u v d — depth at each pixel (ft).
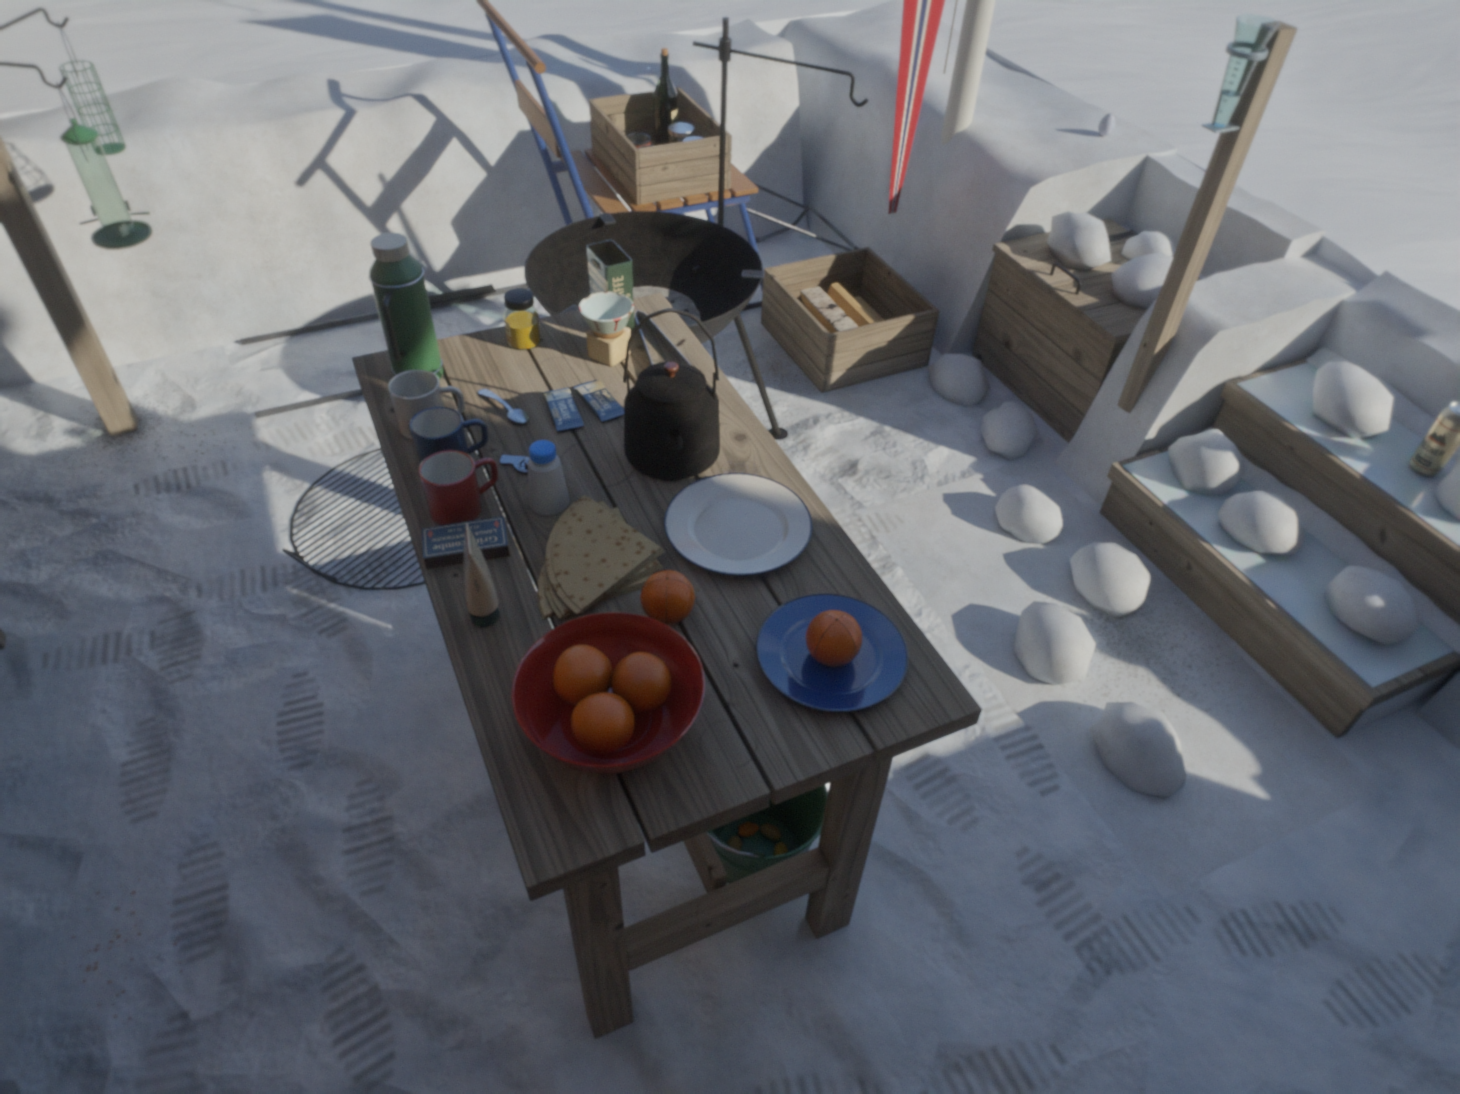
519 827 3.702
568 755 3.827
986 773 6.700
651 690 3.858
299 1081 5.239
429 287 10.693
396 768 6.606
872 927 5.917
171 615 7.503
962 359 9.714
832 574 4.679
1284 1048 5.493
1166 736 6.580
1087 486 8.791
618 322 5.620
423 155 10.132
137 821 6.285
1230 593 7.508
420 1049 5.369
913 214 10.564
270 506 8.381
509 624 4.406
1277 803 6.600
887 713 4.118
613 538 4.699
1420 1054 5.488
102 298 9.497
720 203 8.695
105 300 9.514
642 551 4.643
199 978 5.602
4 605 7.523
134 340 9.734
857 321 9.990
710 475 5.164
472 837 6.265
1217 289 8.124
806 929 5.900
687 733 4.020
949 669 4.292
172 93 9.749
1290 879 6.211
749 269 8.437
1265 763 6.822
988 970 5.755
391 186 10.176
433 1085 5.245
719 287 8.699
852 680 4.217
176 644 7.307
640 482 5.110
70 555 7.914
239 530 8.166
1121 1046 5.476
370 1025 5.453
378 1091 5.218
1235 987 5.724
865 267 10.675
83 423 9.101
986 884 6.135
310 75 10.447
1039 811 6.505
